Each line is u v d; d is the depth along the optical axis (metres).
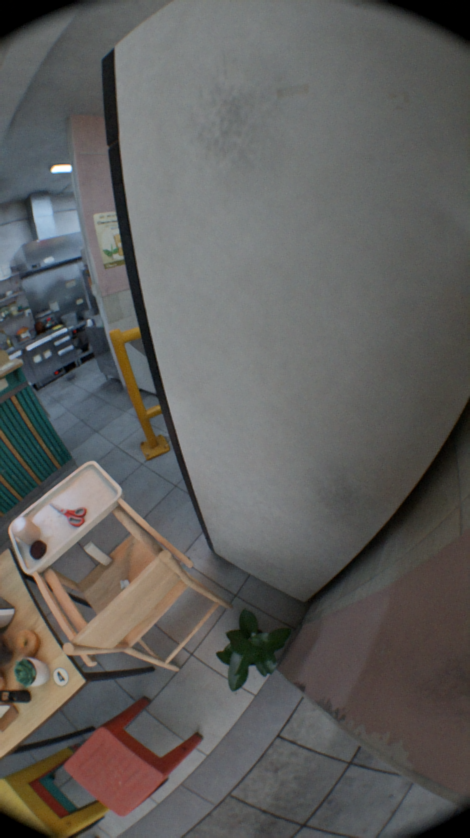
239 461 0.576
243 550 0.973
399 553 0.353
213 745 0.503
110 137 0.223
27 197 2.019
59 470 1.815
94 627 0.366
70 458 1.881
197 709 0.652
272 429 0.450
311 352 0.318
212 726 0.583
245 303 0.329
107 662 0.803
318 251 0.231
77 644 0.332
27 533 0.592
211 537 1.120
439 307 0.188
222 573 1.228
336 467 0.410
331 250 0.222
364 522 0.446
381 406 0.299
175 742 0.506
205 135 0.184
